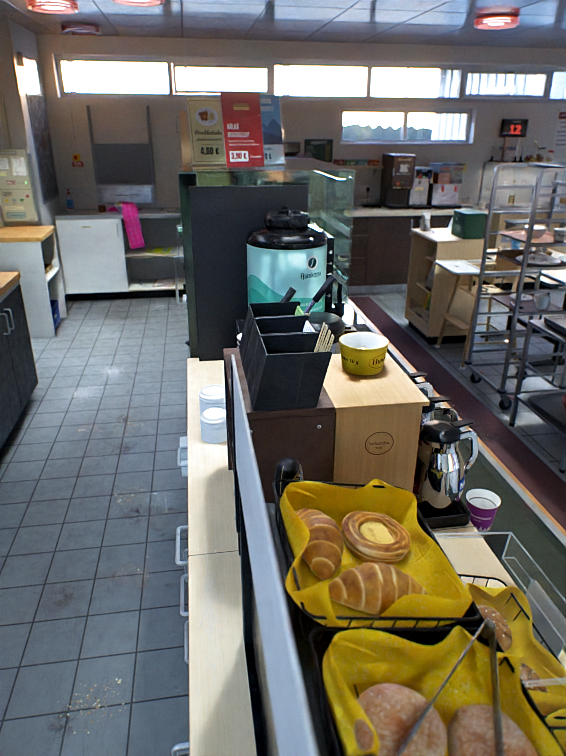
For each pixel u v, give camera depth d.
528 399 3.453
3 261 4.786
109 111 5.833
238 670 0.950
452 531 1.279
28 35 5.218
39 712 1.857
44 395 4.013
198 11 4.313
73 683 1.954
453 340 5.001
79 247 5.858
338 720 0.549
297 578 0.681
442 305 4.829
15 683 1.953
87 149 5.939
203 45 5.731
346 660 0.625
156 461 3.239
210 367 2.130
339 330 1.653
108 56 5.718
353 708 0.536
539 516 1.426
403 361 2.353
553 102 6.583
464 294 4.820
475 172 6.673
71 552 2.549
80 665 2.019
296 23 4.801
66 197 5.956
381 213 6.065
